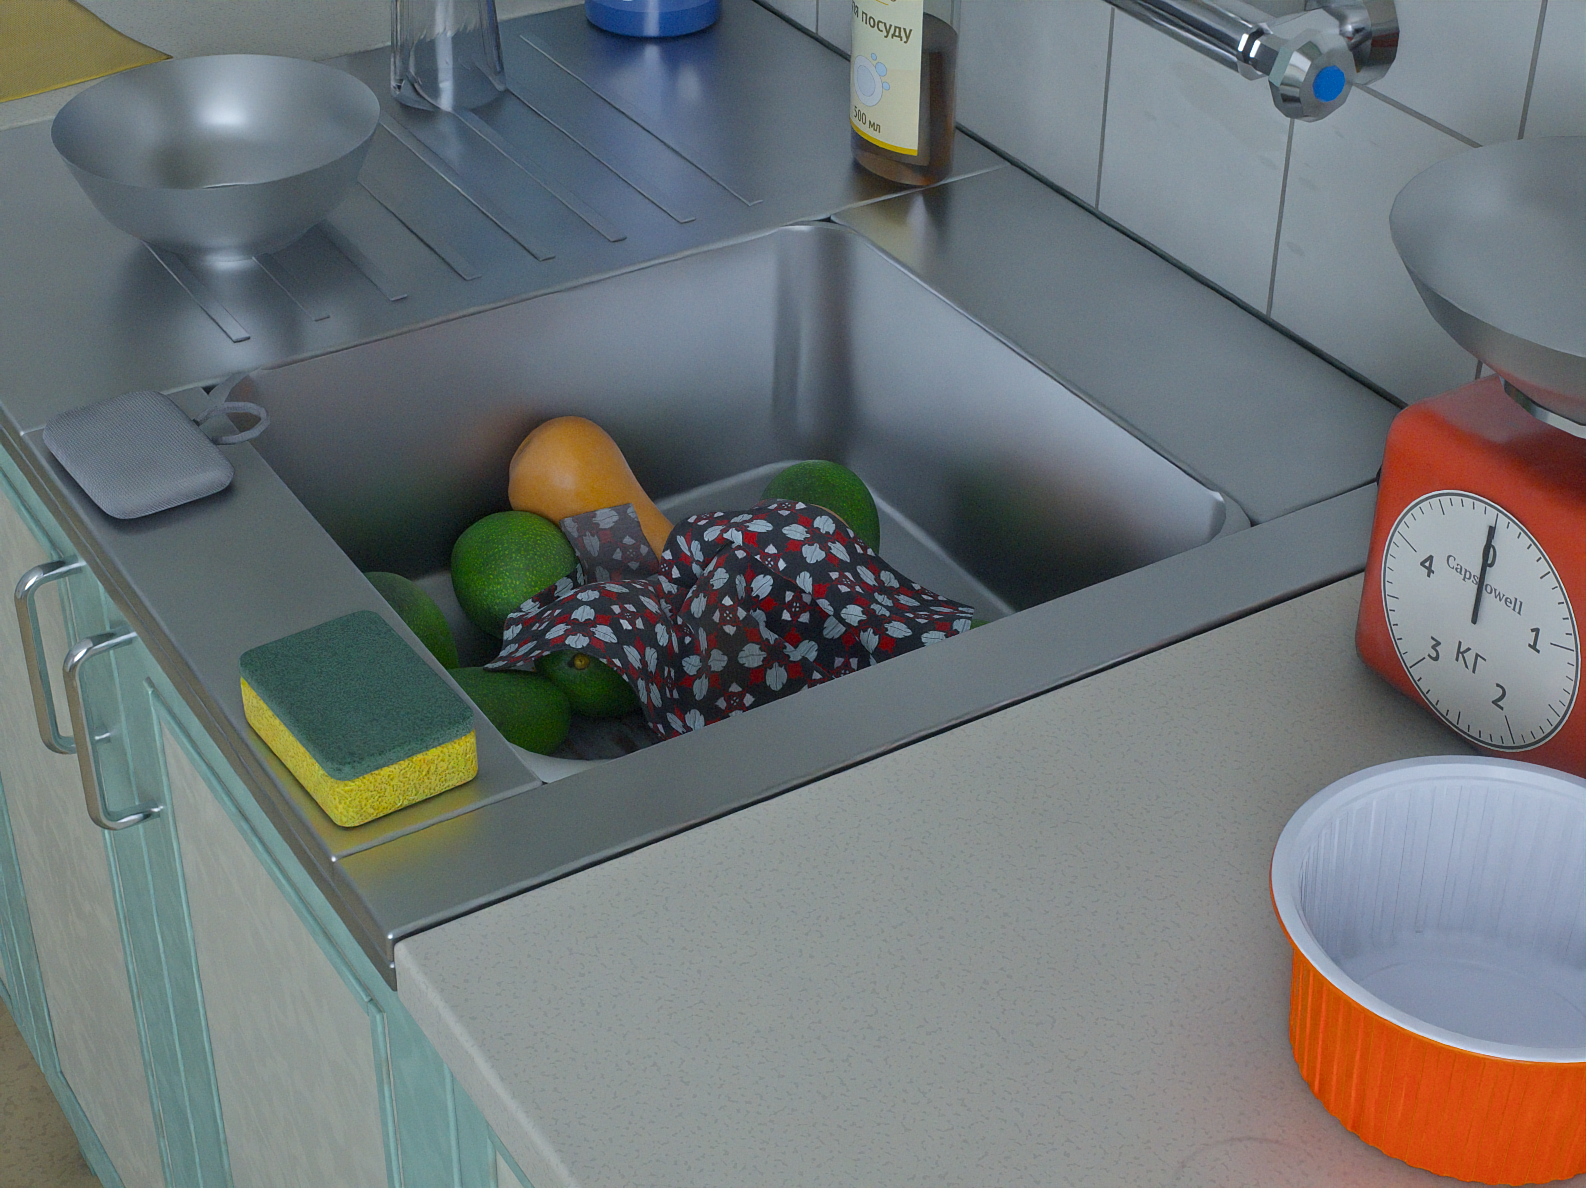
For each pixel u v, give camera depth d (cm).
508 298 141.7
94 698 141.1
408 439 142.4
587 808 105.8
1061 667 114.1
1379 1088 88.6
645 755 108.7
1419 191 104.2
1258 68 124.5
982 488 144.8
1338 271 134.2
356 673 107.8
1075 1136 91.2
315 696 106.5
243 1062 135.3
